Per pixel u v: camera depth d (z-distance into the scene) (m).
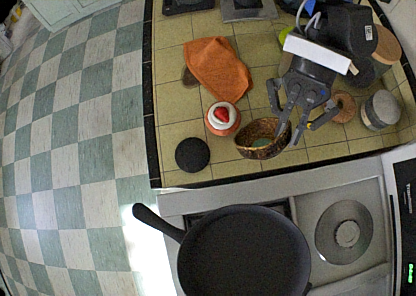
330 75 0.337
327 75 0.335
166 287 1.340
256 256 0.479
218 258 0.478
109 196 1.428
